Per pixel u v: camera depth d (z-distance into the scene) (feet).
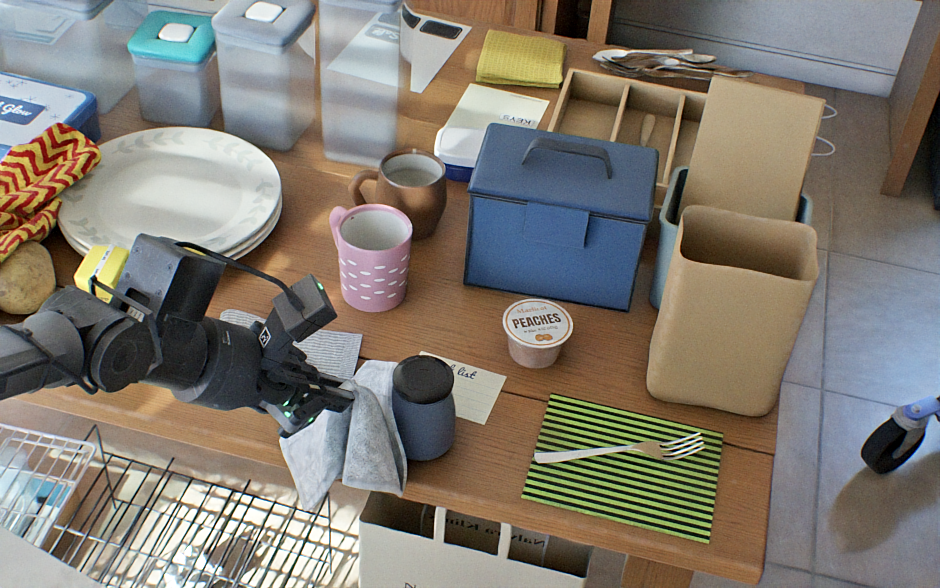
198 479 6.191
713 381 4.024
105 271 3.941
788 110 4.336
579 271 4.365
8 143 4.662
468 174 4.959
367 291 4.297
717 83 4.383
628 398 4.137
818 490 7.060
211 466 6.904
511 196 4.191
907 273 8.643
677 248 3.871
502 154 4.365
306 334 3.259
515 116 5.400
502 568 5.496
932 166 9.490
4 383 2.575
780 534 6.799
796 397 7.627
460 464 3.868
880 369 7.871
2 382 2.568
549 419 4.026
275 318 3.281
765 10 10.251
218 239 4.454
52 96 4.924
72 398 3.976
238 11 4.817
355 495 6.815
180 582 6.091
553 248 4.314
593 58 5.788
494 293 4.500
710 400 4.080
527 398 4.110
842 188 9.385
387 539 5.581
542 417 4.045
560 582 5.451
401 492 3.699
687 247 4.025
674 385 4.055
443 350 4.255
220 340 3.171
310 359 4.155
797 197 4.350
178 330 3.085
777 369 3.923
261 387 3.283
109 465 6.859
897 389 7.740
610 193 4.230
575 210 4.156
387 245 4.459
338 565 6.453
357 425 3.600
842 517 6.919
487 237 4.347
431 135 5.253
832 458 7.257
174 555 5.858
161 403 3.980
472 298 4.471
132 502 6.674
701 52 10.639
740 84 4.366
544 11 9.244
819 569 6.632
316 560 6.350
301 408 3.331
